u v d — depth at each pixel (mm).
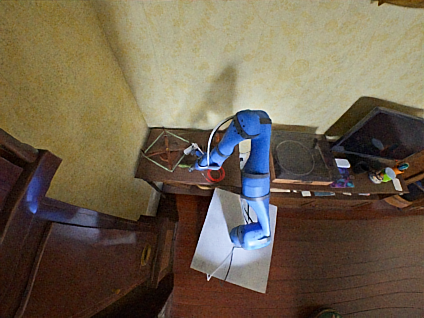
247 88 856
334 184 951
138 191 1151
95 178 682
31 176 198
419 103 732
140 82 877
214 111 1043
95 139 667
